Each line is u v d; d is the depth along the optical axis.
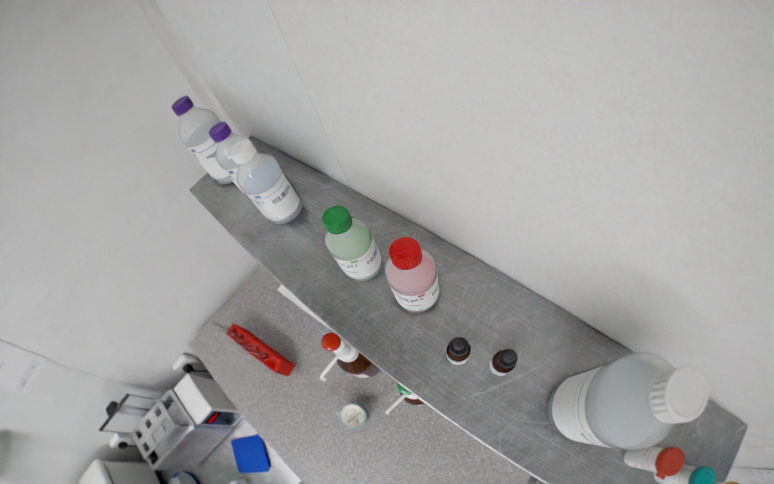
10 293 0.475
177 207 0.832
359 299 0.475
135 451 1.072
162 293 0.918
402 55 0.253
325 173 0.631
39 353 0.587
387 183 0.483
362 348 0.434
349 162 0.513
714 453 0.229
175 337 1.042
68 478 0.747
